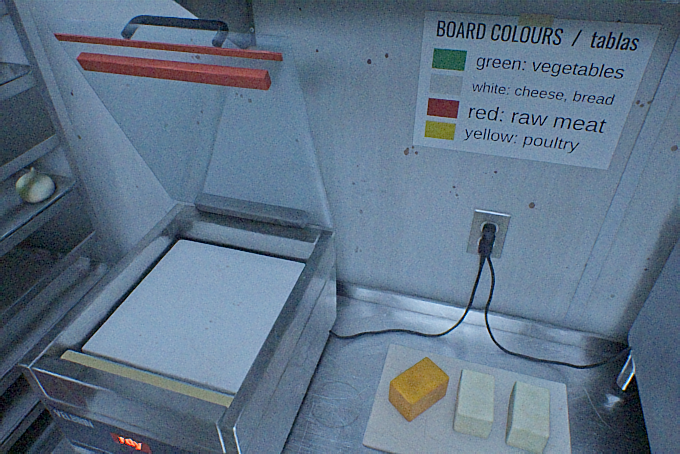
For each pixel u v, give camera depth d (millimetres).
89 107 1123
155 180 1198
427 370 930
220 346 802
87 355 764
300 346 860
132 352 795
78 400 728
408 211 1024
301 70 910
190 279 931
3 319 981
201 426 653
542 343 1071
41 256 1345
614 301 1000
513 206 943
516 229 971
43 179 1073
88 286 1256
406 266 1115
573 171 866
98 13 970
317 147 999
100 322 846
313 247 938
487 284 1074
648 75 743
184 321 846
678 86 737
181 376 757
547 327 1057
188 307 873
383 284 1170
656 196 848
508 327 1090
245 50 603
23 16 885
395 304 1155
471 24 774
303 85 927
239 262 968
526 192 917
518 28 757
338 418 935
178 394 674
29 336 1126
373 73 872
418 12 789
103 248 1216
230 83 640
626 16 707
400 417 921
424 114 886
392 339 1086
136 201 1264
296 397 894
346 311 1155
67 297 1225
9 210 1072
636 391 973
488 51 790
